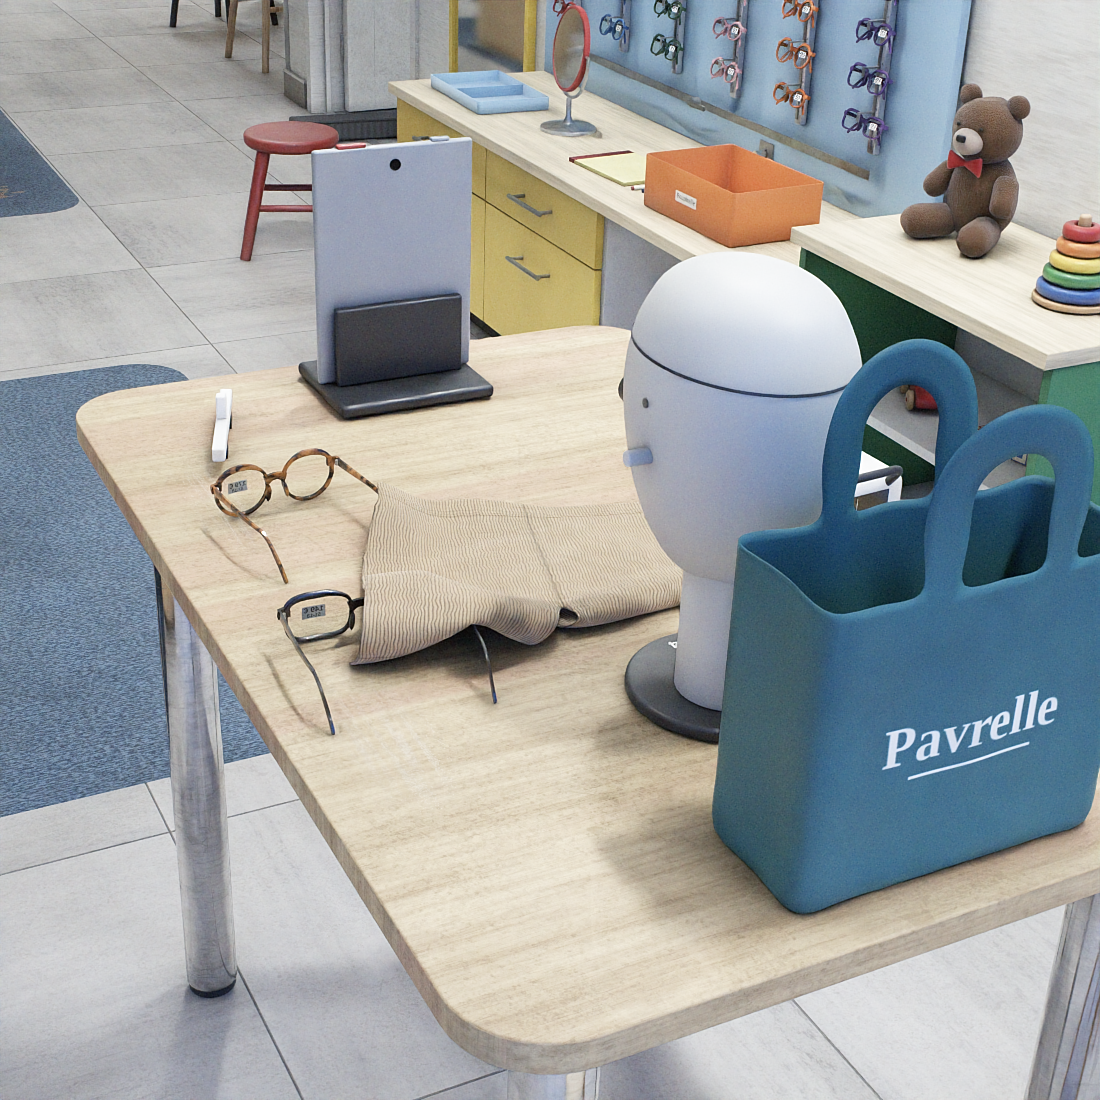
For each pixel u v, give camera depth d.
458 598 1.325
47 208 4.882
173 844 2.315
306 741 1.228
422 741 1.233
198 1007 2.040
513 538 1.515
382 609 1.311
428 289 1.791
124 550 3.060
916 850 1.095
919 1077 1.982
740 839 1.113
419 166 1.727
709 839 1.143
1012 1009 2.089
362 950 2.140
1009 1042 2.038
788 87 3.331
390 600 1.321
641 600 1.396
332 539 1.509
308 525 1.531
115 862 2.276
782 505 1.151
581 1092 1.084
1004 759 1.098
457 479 1.628
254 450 1.670
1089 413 2.448
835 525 1.088
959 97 2.998
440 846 1.125
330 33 5.908
